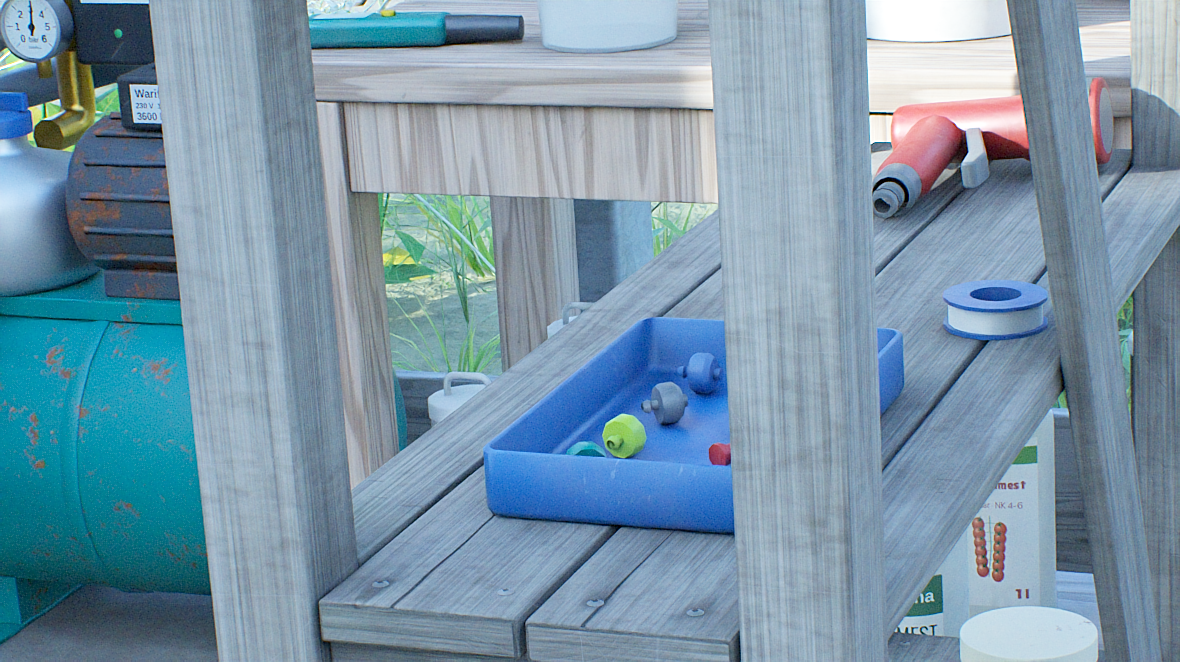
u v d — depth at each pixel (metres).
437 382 2.848
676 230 4.358
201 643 2.454
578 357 1.398
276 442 1.091
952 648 1.872
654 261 1.564
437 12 2.103
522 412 1.319
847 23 0.979
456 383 2.840
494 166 2.043
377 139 2.071
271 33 1.054
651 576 1.110
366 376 2.133
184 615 2.520
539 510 1.173
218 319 1.084
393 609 1.095
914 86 1.902
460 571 1.127
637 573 1.114
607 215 2.631
